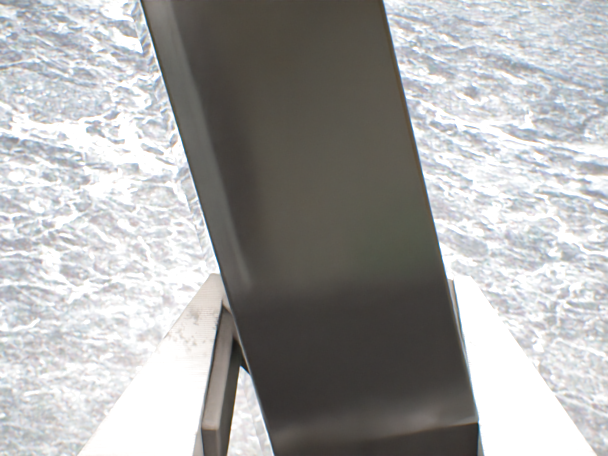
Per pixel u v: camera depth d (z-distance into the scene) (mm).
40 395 302
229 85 82
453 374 94
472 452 96
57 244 325
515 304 314
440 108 348
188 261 322
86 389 303
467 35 362
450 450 95
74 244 325
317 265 87
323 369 89
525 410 97
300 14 83
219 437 98
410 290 91
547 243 324
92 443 94
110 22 366
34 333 311
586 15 366
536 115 346
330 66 84
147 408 98
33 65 357
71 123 346
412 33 363
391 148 88
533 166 337
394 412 92
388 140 87
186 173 96
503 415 96
